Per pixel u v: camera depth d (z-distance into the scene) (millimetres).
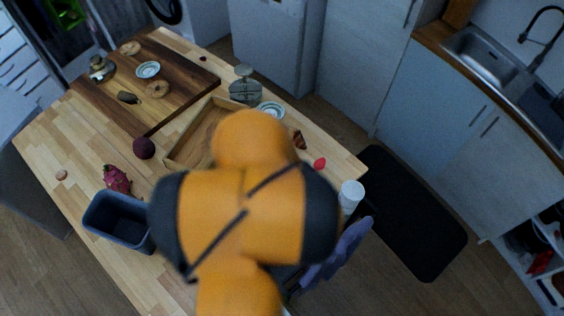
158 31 1118
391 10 1010
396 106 1493
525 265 1612
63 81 2252
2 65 1417
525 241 1625
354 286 1783
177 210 323
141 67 1032
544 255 1529
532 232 1525
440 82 1144
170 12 1737
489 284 1694
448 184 1606
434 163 1583
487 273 1705
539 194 1092
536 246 1557
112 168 917
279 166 337
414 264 1752
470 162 1354
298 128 975
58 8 1418
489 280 1698
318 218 306
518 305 1652
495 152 1172
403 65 1234
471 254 1732
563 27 586
